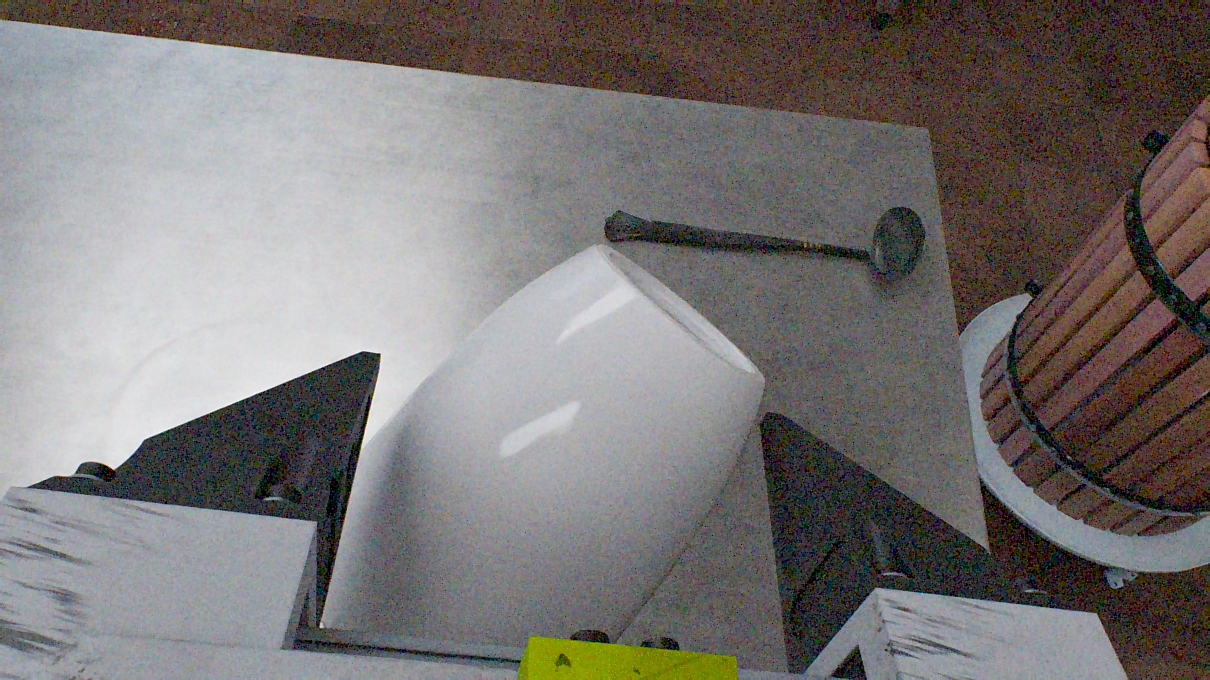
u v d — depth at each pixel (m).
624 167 0.488
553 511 0.177
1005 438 1.195
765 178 0.489
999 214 1.700
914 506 0.174
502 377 0.184
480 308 0.430
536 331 0.186
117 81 0.504
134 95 0.498
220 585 0.116
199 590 0.115
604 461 0.177
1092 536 1.138
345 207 0.461
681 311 0.228
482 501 0.179
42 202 0.451
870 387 0.417
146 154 0.474
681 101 0.521
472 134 0.496
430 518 0.182
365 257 0.443
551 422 0.177
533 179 0.479
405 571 0.182
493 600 0.180
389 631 0.183
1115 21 2.064
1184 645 1.253
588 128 0.504
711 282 0.447
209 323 0.416
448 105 0.508
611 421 0.177
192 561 0.118
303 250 0.444
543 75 1.849
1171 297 0.861
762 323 0.434
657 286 0.227
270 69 0.516
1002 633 0.140
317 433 0.152
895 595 0.141
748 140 0.505
